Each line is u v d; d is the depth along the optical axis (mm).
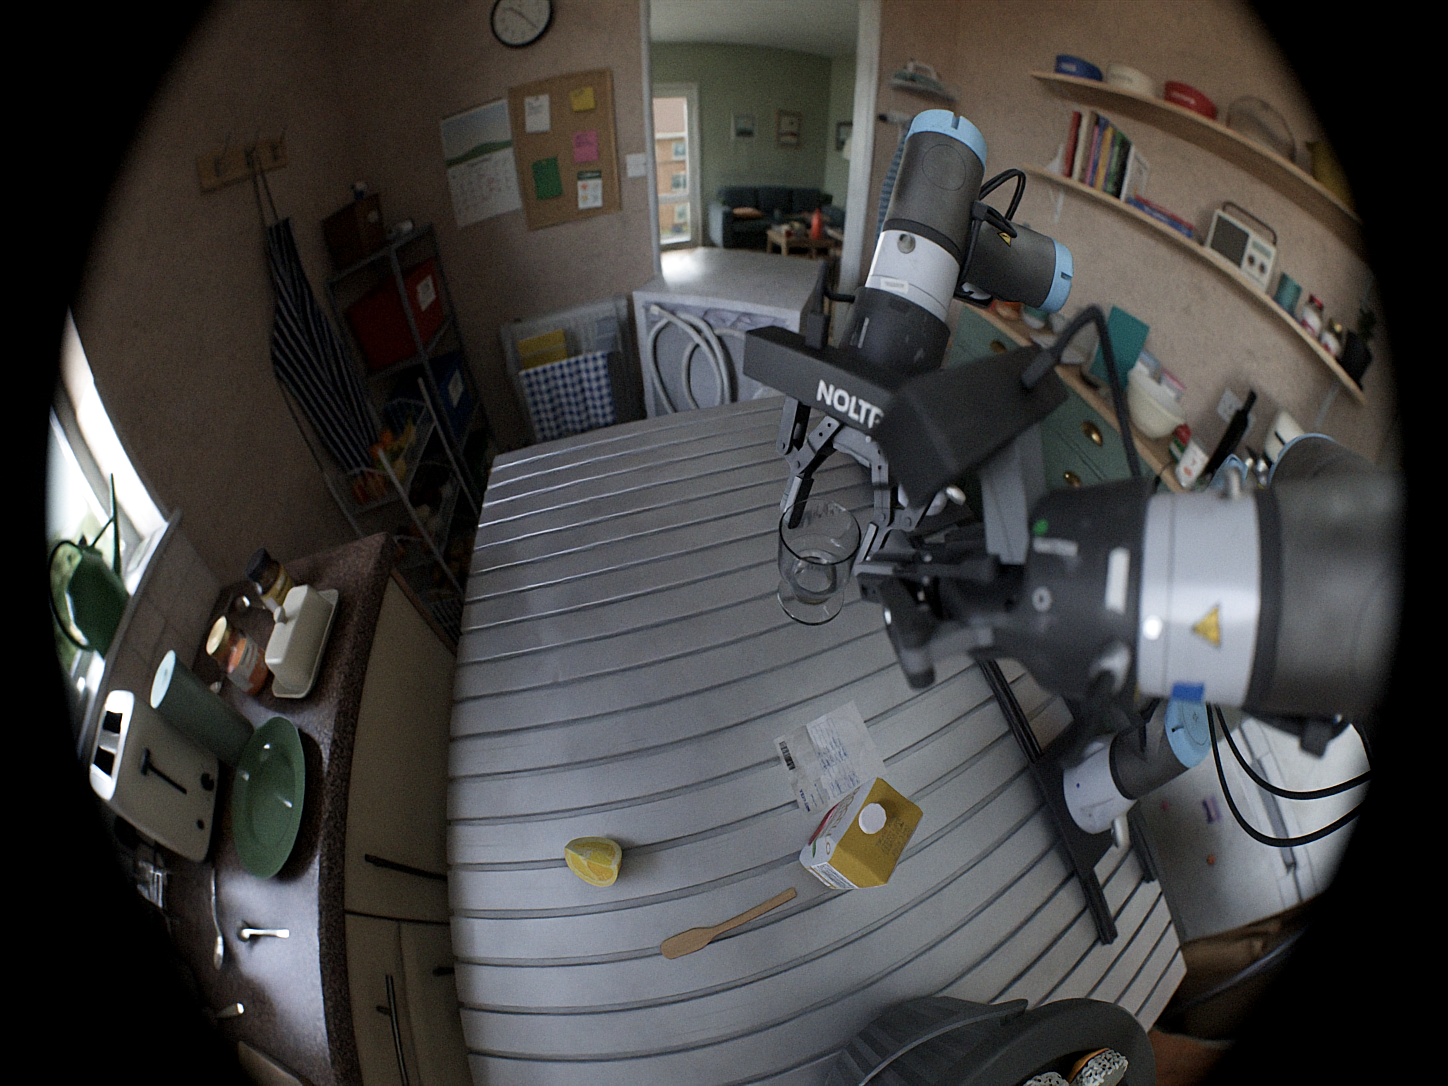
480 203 1209
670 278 1370
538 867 371
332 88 575
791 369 218
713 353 1335
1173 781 499
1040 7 651
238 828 159
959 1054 118
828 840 272
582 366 1508
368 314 974
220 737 191
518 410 1848
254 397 542
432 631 661
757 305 1171
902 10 1043
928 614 150
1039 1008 110
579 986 275
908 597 166
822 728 491
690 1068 221
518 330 1521
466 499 1592
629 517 740
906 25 1096
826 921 334
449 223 1205
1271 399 405
